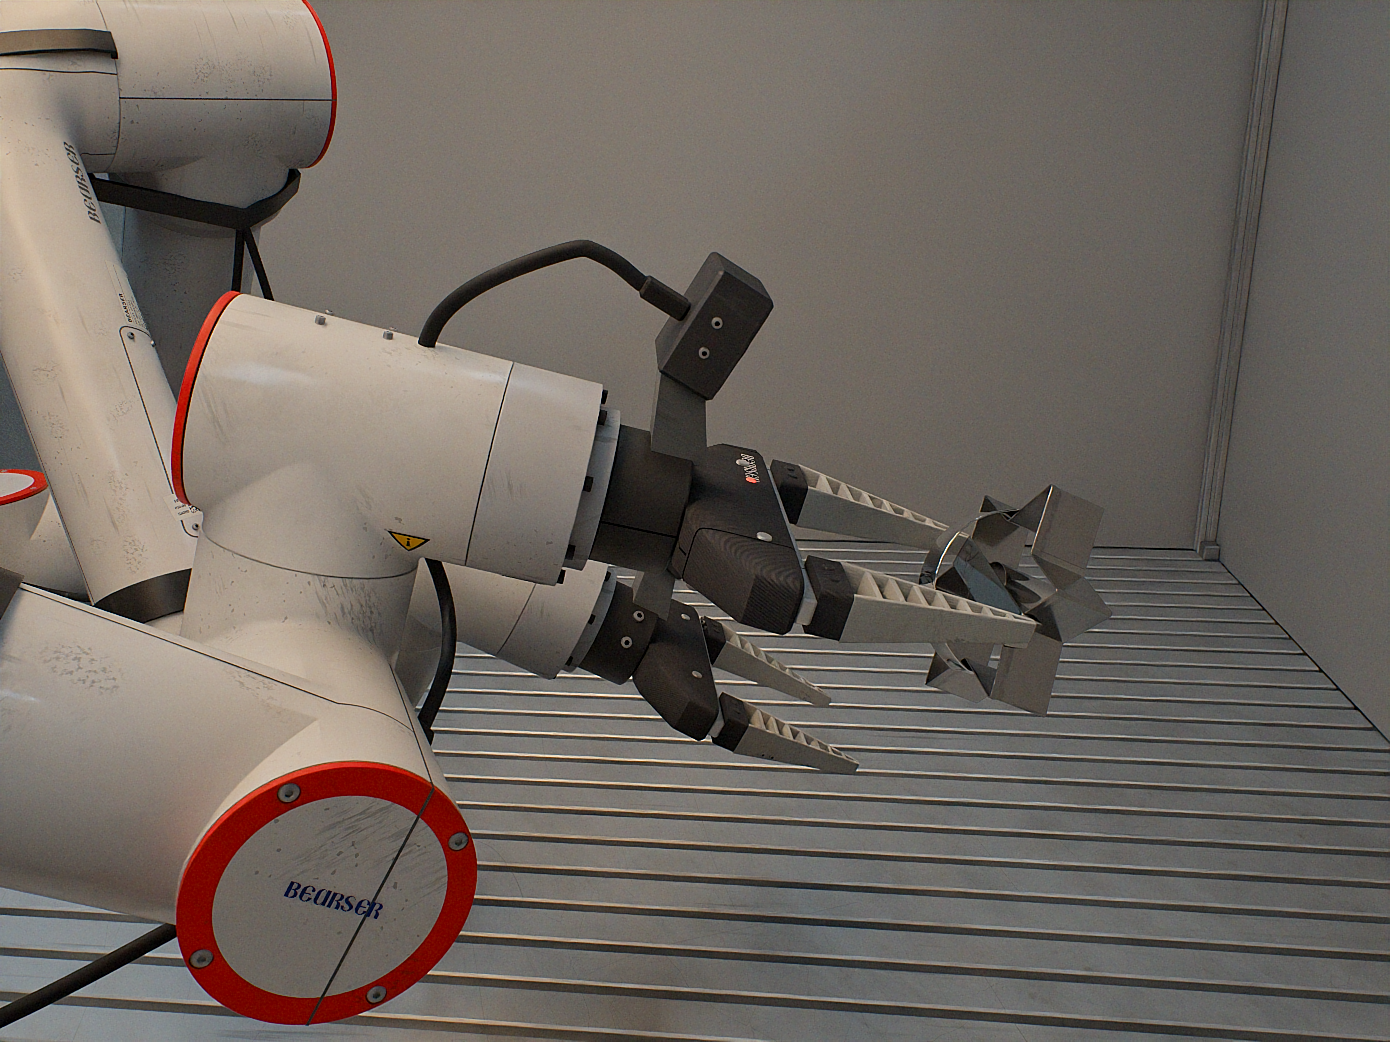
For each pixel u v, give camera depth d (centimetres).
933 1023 66.6
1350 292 105.7
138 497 61.2
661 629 66.4
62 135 66.7
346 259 143.3
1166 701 105.0
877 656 115.0
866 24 128.7
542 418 40.5
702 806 88.6
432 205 140.1
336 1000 32.7
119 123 69.4
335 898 31.8
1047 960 71.6
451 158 138.2
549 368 144.6
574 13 131.7
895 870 80.6
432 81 135.7
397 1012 68.0
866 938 73.8
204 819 30.5
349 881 31.8
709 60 131.6
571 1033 66.7
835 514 49.3
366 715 34.4
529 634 61.2
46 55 65.7
